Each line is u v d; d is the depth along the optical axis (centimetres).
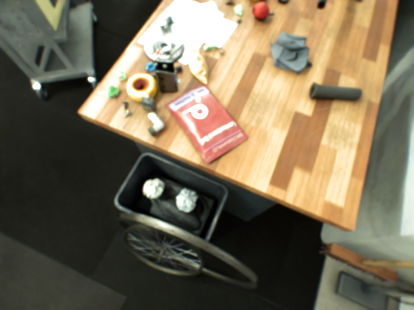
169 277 120.4
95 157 144.1
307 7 75.6
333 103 61.8
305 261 124.6
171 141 56.7
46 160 142.7
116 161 143.4
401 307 112.5
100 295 116.5
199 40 69.2
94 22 183.6
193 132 55.3
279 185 53.0
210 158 54.3
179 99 60.3
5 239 125.3
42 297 115.6
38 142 147.1
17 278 118.4
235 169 54.2
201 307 115.7
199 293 118.0
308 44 69.5
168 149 55.8
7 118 153.1
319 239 129.0
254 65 66.2
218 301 116.8
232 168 54.3
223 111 57.6
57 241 125.5
